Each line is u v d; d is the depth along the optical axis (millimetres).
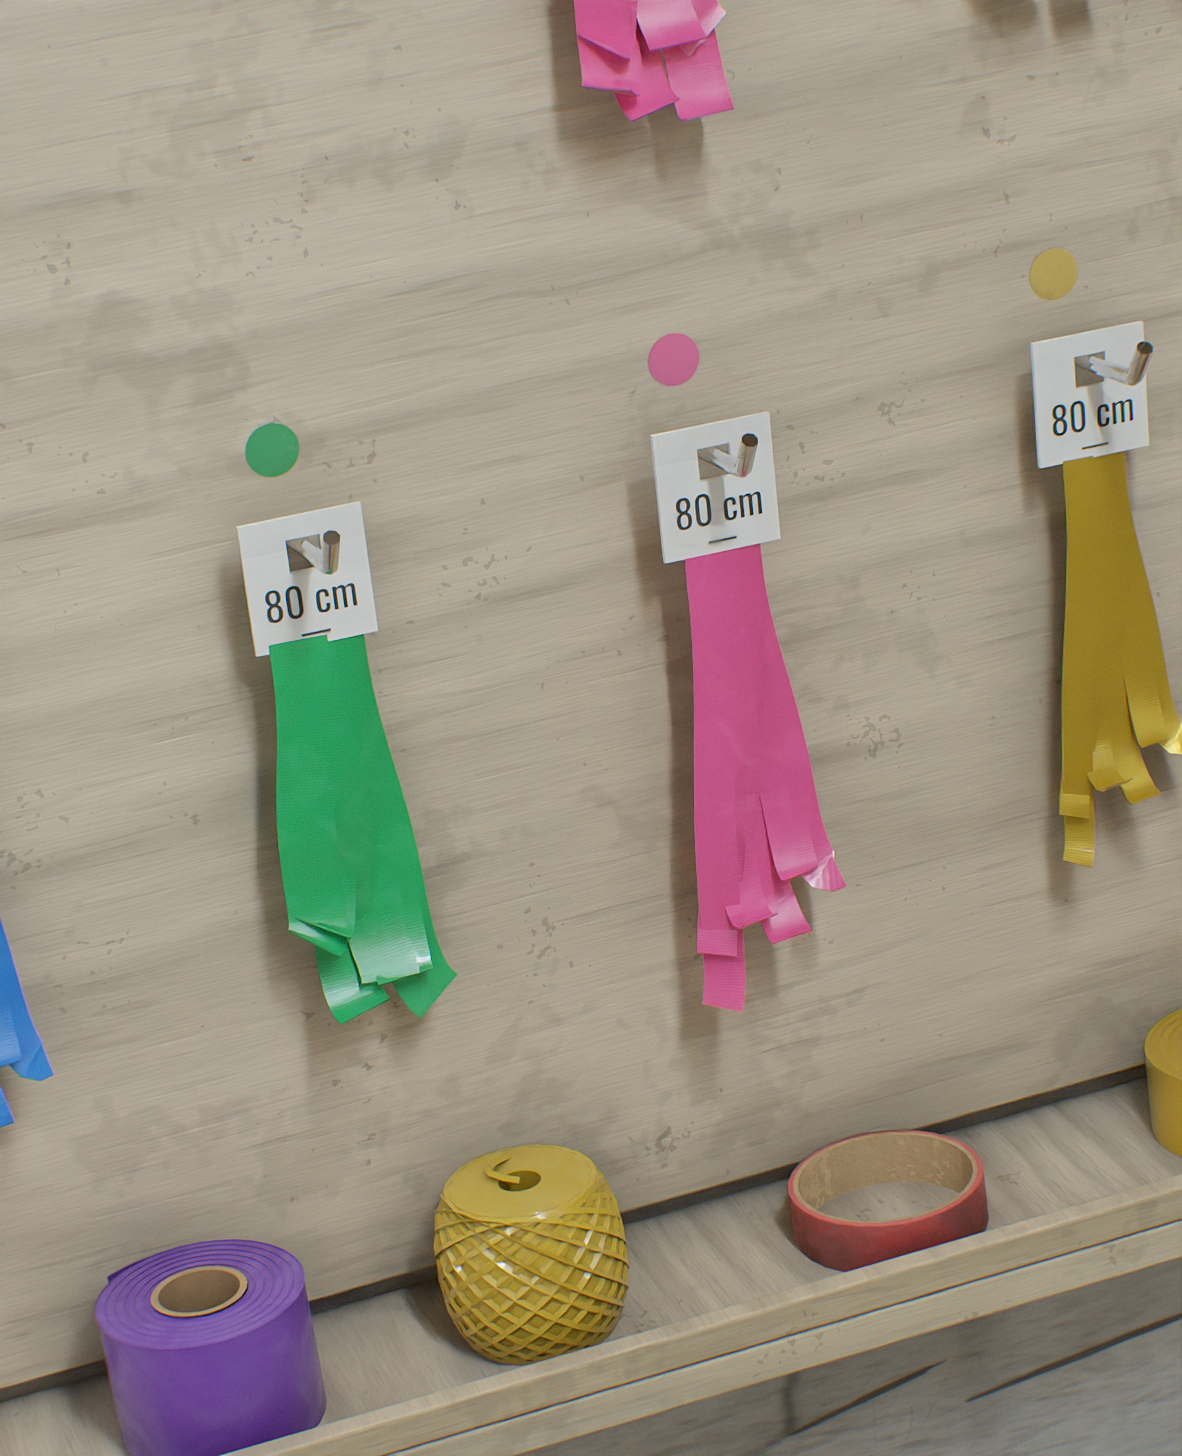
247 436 1538
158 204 1497
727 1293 1653
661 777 1643
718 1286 1659
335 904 1579
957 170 1599
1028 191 1612
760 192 1575
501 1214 1598
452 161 1529
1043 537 1666
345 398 1546
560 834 1636
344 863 1579
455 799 1616
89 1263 1629
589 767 1631
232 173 1502
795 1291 1615
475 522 1580
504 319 1557
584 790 1634
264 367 1531
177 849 1583
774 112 1566
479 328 1554
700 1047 1690
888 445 1628
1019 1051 1744
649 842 1651
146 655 1553
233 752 1578
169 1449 1573
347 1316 1678
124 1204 1626
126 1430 1588
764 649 1605
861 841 1684
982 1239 1634
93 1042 1598
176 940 1596
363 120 1512
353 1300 1695
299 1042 1628
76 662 1544
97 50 1471
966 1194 1655
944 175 1598
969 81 1589
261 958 1610
